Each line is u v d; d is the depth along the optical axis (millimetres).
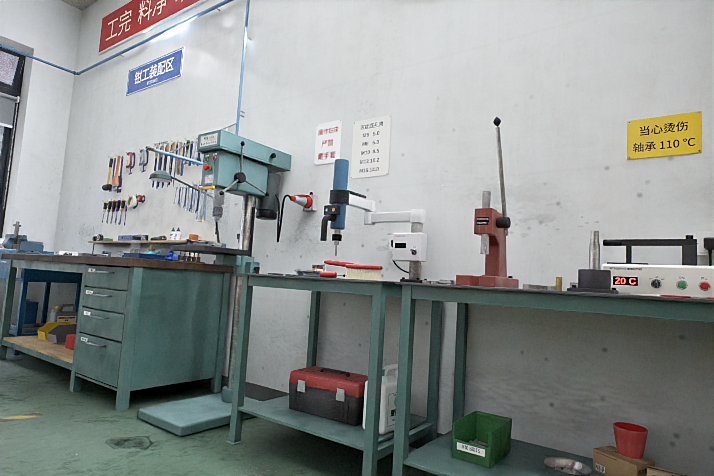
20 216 4666
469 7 2295
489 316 2068
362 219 2543
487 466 1586
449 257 2213
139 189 3952
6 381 2977
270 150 2755
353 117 2660
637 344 1726
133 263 2548
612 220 1820
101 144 4511
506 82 2139
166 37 4000
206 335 2961
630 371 1730
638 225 1766
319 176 2767
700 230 1651
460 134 2249
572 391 1838
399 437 1623
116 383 2534
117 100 4412
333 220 2087
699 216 1658
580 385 1824
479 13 2259
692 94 1710
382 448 1749
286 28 3087
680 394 1634
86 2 4983
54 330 3593
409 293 1662
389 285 1792
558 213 1942
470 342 2106
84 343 2800
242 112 3237
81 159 4741
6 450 1895
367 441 1699
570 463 1600
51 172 4896
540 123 2027
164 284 2723
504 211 1723
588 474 1481
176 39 3899
